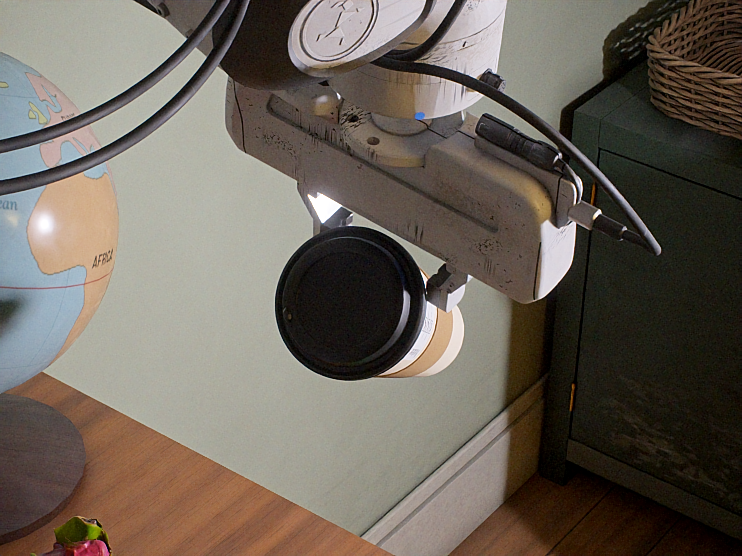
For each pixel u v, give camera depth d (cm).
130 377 173.5
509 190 86.2
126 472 135.4
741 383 229.5
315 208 97.5
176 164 167.6
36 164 113.9
